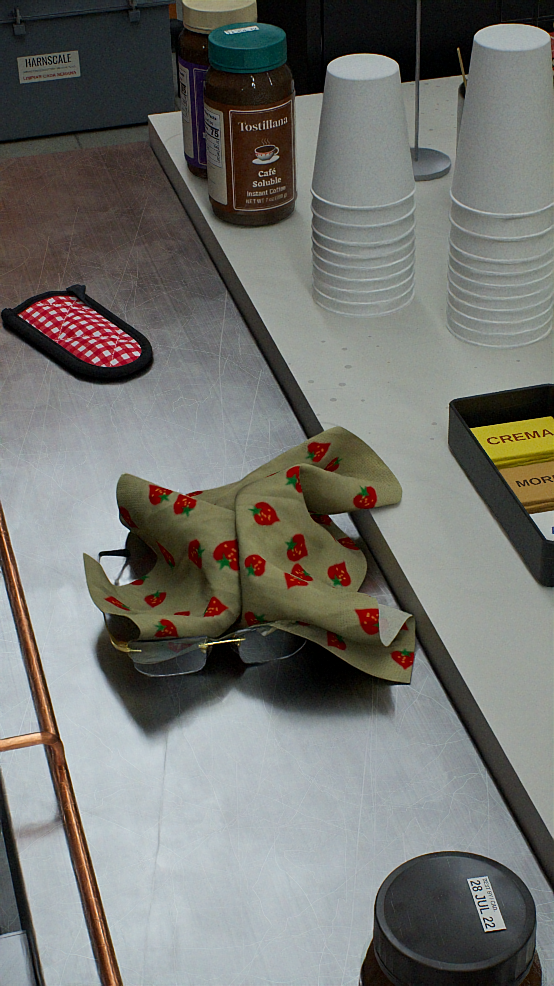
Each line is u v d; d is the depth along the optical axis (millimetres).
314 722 1159
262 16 2215
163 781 1117
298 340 1528
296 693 1184
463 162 1440
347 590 1270
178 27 4853
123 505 1282
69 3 4619
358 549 1315
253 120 1649
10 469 1423
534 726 1108
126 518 1285
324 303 1572
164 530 1254
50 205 1840
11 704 1183
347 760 1128
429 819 1082
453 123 1918
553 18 1745
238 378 1532
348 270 1538
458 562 1253
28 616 1244
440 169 1801
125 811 1095
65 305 1629
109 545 1331
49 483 1404
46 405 1504
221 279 1690
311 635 1187
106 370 1534
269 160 1675
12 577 1280
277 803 1097
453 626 1193
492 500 1294
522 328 1498
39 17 4552
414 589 1229
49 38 4603
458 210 1465
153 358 1566
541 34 1400
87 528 1351
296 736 1148
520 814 1079
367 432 1400
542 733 1102
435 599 1218
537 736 1100
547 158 1428
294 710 1169
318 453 1313
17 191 1872
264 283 1618
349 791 1104
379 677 1189
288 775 1118
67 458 1434
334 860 1056
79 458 1433
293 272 1635
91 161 1932
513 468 1314
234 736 1150
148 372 1546
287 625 1189
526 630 1187
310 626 1194
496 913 792
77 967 993
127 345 1563
